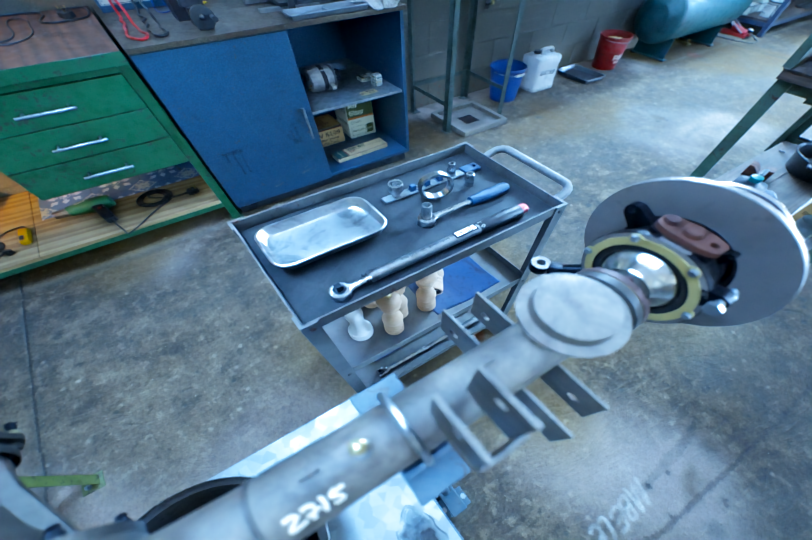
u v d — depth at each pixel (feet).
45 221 5.268
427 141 7.749
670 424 3.966
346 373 2.703
